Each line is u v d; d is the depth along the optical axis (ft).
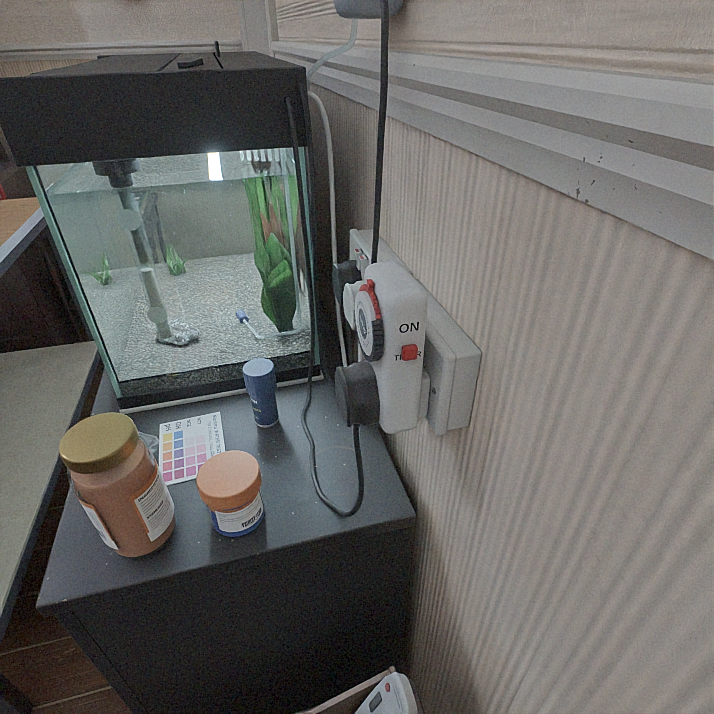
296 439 2.109
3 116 1.496
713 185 0.520
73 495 1.863
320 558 1.802
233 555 1.643
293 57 2.895
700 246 0.570
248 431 2.154
